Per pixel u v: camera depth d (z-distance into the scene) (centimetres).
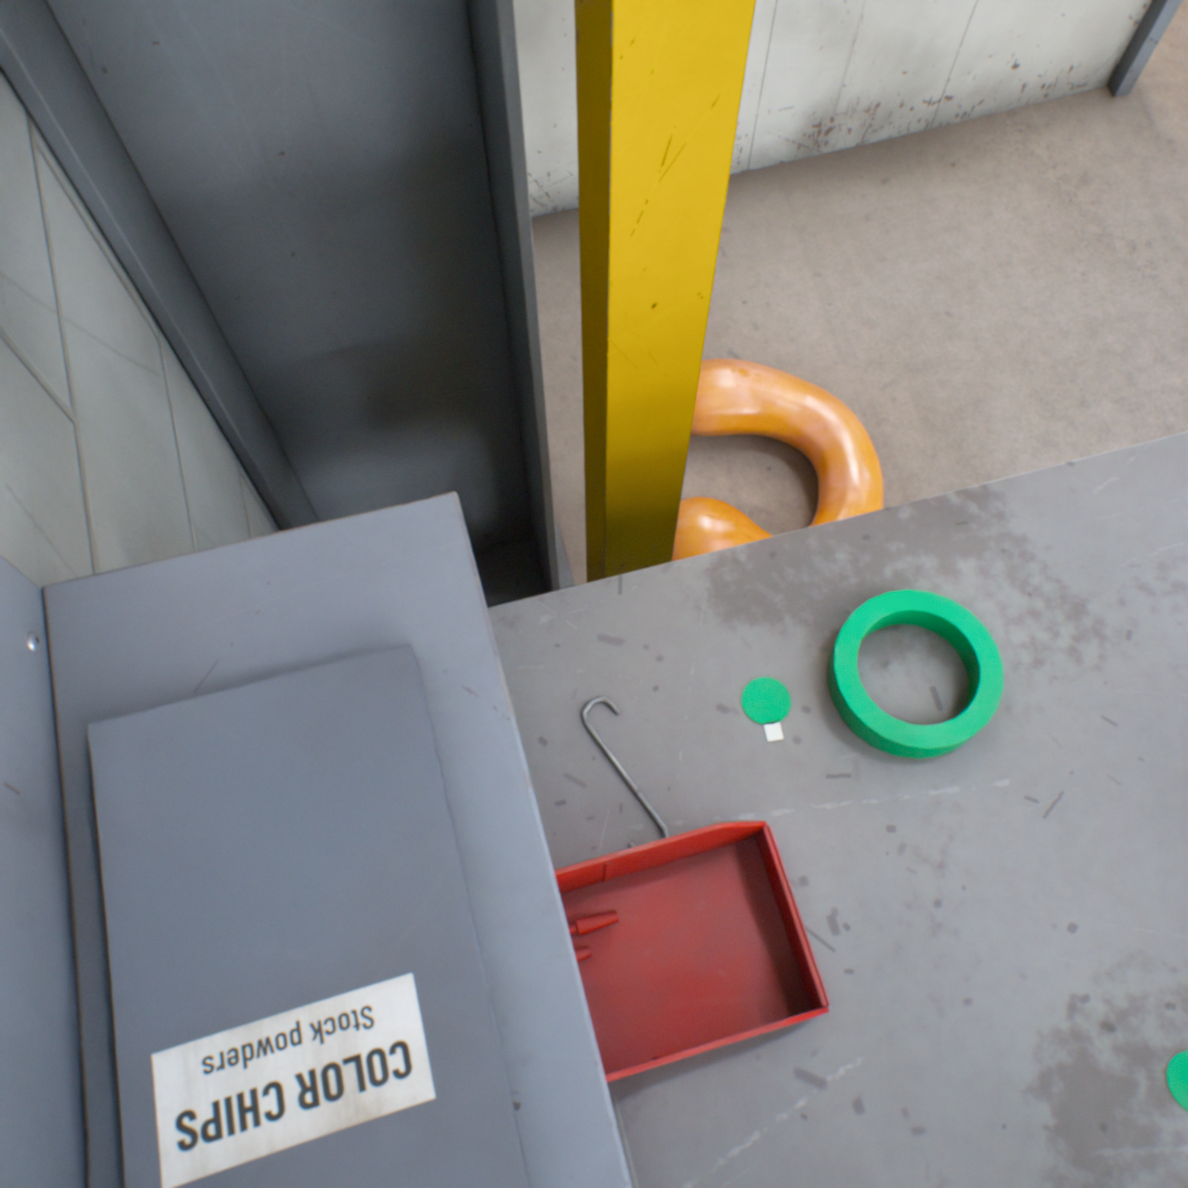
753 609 75.1
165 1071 38.8
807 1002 65.3
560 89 174.8
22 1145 35.5
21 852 39.6
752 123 192.6
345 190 99.4
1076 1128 63.6
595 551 112.3
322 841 41.8
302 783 42.6
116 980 39.9
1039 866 69.0
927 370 187.1
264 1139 38.1
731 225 197.9
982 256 196.1
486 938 41.9
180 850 41.6
